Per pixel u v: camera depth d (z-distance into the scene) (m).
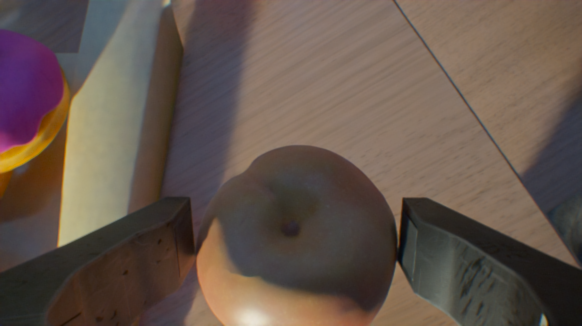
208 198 0.250
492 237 0.095
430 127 0.223
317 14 0.253
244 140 0.251
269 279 0.102
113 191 0.227
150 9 0.241
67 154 0.234
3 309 0.067
